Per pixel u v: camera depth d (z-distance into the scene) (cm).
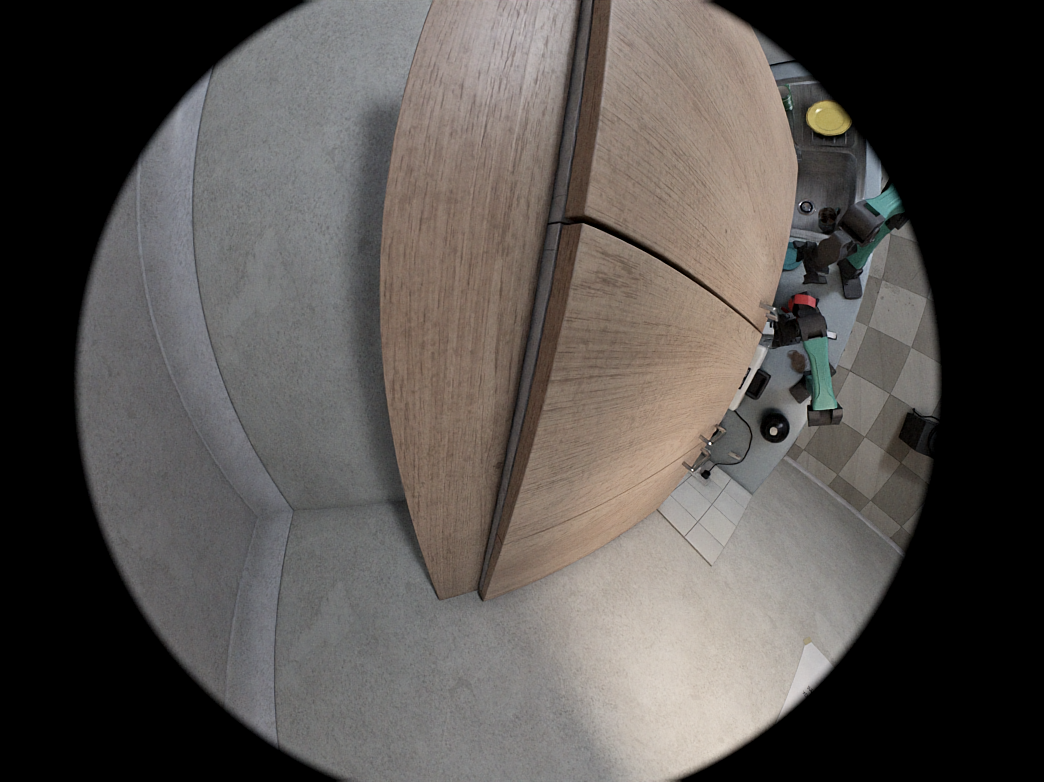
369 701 14.8
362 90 15.5
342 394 38.6
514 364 15.3
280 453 36.9
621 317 13.2
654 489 42.4
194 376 20.4
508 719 16.3
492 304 12.7
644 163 8.6
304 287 27.7
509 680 23.2
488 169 8.9
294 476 40.6
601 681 22.2
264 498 36.5
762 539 46.9
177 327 16.0
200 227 13.9
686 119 7.5
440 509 19.6
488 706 18.4
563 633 32.3
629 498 35.1
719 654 20.8
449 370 13.6
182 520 13.2
